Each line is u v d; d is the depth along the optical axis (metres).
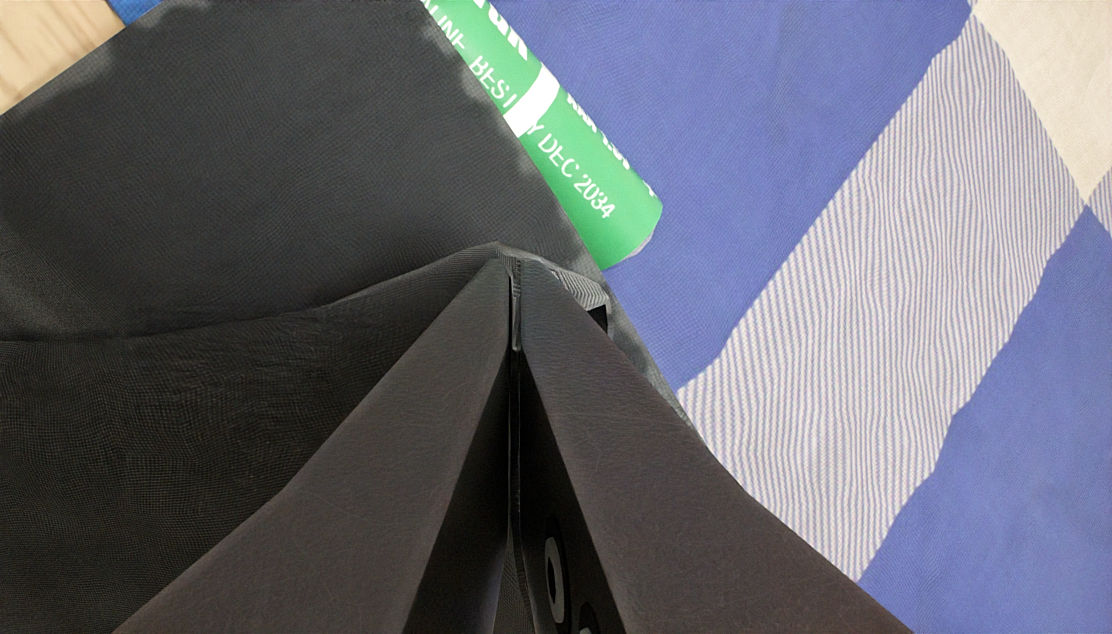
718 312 0.177
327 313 0.130
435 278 0.127
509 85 0.148
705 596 0.082
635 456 0.096
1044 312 0.215
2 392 0.147
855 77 0.196
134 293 0.134
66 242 0.133
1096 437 0.220
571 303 0.117
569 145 0.152
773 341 0.181
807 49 0.191
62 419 0.144
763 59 0.186
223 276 0.136
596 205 0.154
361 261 0.143
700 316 0.175
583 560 0.091
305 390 0.133
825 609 0.081
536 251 0.151
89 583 0.158
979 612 0.199
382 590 0.082
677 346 0.172
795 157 0.188
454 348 0.109
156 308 0.135
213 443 0.139
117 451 0.143
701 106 0.179
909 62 0.203
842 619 0.080
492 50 0.147
